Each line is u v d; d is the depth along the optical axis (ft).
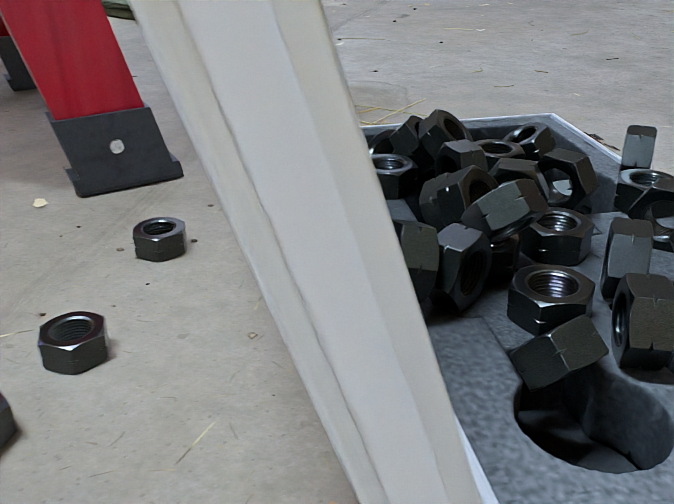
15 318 1.474
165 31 0.423
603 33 3.959
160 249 1.661
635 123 2.555
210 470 1.092
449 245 1.087
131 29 4.216
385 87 3.019
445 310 1.146
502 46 3.696
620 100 2.811
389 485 0.643
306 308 0.537
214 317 1.469
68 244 1.767
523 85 3.022
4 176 2.172
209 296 1.542
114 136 1.981
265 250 0.504
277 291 0.521
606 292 1.155
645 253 1.100
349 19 4.422
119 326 1.443
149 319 1.465
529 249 1.284
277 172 0.481
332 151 0.474
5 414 1.126
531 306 1.062
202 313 1.482
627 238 1.109
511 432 0.893
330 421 0.590
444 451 0.626
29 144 2.429
